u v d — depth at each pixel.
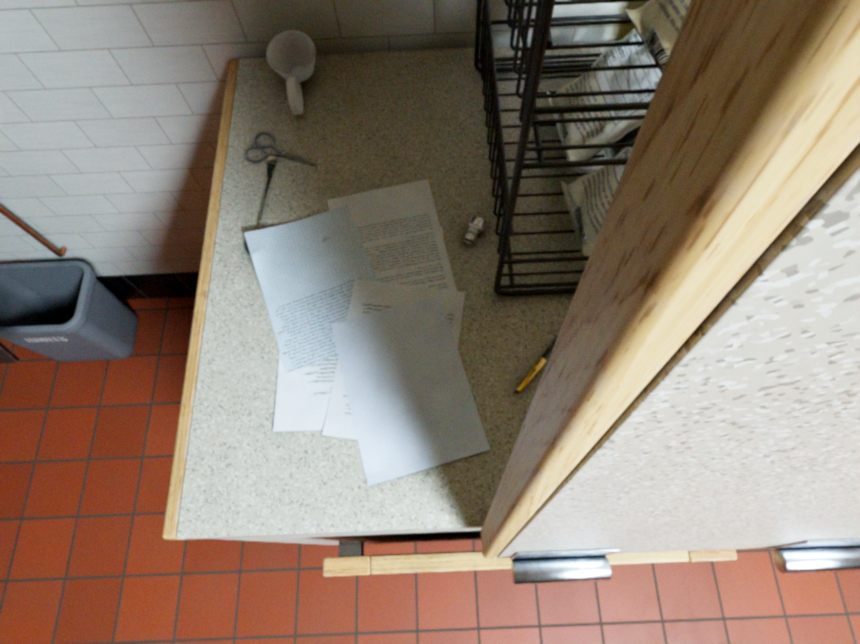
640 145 0.100
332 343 0.705
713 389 0.141
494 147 0.704
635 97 0.688
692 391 0.142
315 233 0.769
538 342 0.701
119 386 1.632
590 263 0.135
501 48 0.896
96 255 1.496
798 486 0.271
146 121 1.049
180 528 0.625
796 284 0.095
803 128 0.063
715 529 0.426
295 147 0.828
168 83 0.968
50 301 1.625
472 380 0.684
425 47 0.919
